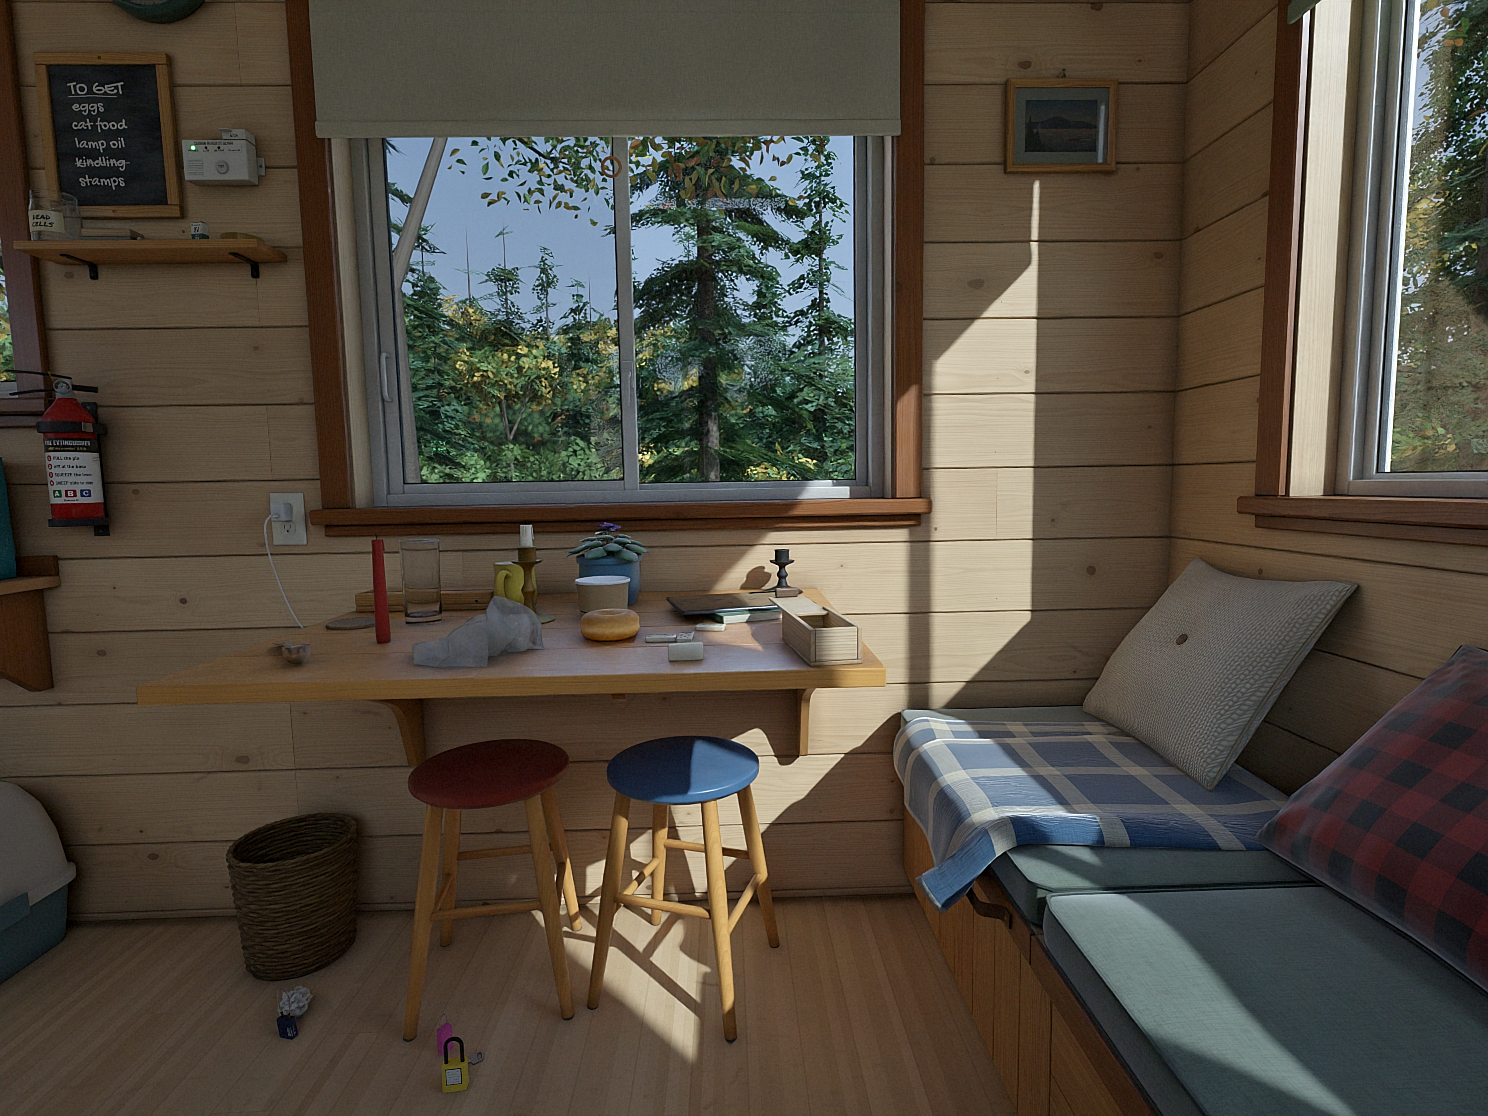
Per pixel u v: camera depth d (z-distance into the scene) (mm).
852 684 970
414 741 1653
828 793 1754
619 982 1488
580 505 1635
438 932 1665
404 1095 1220
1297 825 989
